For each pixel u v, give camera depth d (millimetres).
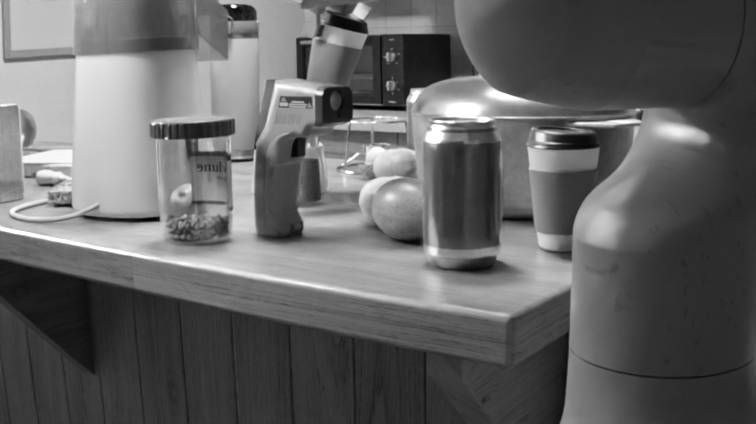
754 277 477
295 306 752
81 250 910
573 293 519
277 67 3250
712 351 471
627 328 479
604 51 420
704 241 459
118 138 996
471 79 1023
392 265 795
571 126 945
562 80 430
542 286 715
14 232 981
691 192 472
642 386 479
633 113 1003
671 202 471
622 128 986
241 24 1480
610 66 426
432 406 988
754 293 480
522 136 948
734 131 475
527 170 956
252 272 780
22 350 1448
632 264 472
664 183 483
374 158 1280
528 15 414
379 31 3447
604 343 491
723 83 465
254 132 1525
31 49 2409
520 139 949
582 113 949
